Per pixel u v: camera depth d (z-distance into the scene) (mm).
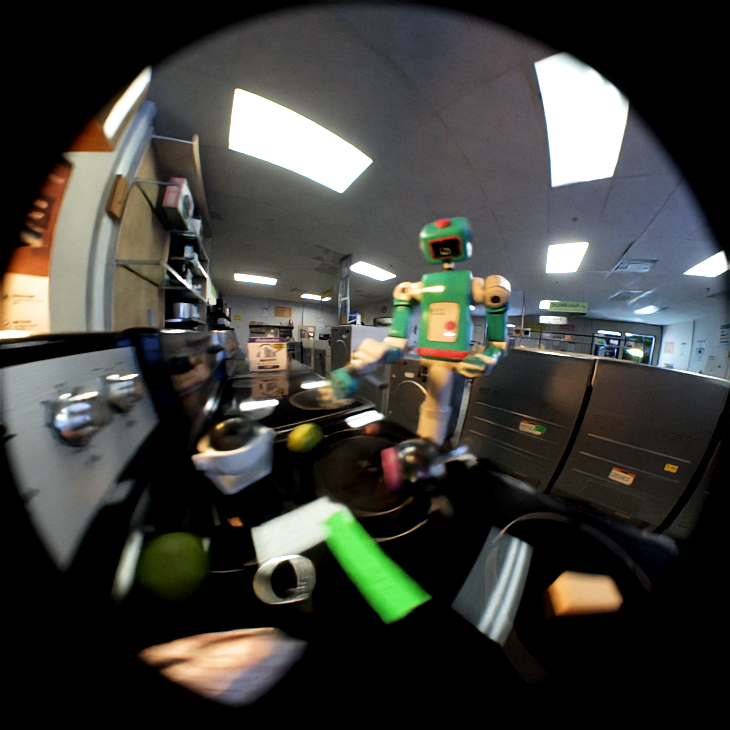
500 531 154
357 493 240
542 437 811
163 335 223
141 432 151
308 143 819
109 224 333
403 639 60
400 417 1872
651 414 321
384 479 272
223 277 3667
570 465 648
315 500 219
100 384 96
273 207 1550
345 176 1197
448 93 391
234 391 646
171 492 163
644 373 362
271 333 6842
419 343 558
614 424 481
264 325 6598
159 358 211
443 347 506
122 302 557
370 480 269
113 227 364
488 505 200
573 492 601
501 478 249
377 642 59
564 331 4968
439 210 1562
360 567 130
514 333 3921
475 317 8081
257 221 1767
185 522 131
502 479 246
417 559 137
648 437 319
